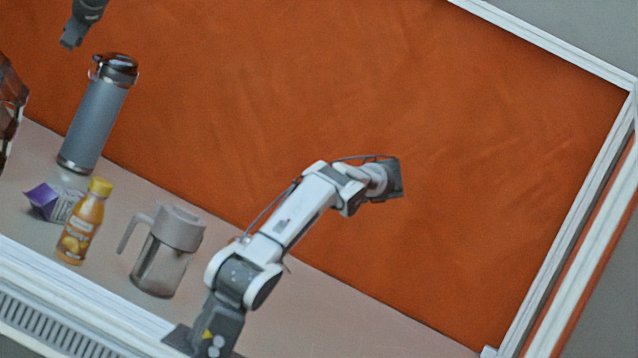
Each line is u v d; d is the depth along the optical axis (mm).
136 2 3797
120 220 3429
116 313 2788
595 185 3642
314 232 3785
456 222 3746
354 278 3792
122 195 3614
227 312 2745
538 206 3702
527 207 3707
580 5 3705
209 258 3470
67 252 3010
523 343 3735
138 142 3832
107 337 2763
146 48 3811
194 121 3802
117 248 3096
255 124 3791
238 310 2766
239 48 3771
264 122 3785
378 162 3188
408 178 3742
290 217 2847
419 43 3705
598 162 3636
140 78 3820
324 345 3273
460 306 3760
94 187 2998
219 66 3779
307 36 3746
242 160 3804
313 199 2873
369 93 3734
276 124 3775
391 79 3719
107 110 3573
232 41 3768
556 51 3623
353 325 3499
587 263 2633
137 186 3742
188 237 3049
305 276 3686
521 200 3709
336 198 2924
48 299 2783
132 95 3828
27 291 2786
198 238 3067
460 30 3689
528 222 3710
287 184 3786
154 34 3805
